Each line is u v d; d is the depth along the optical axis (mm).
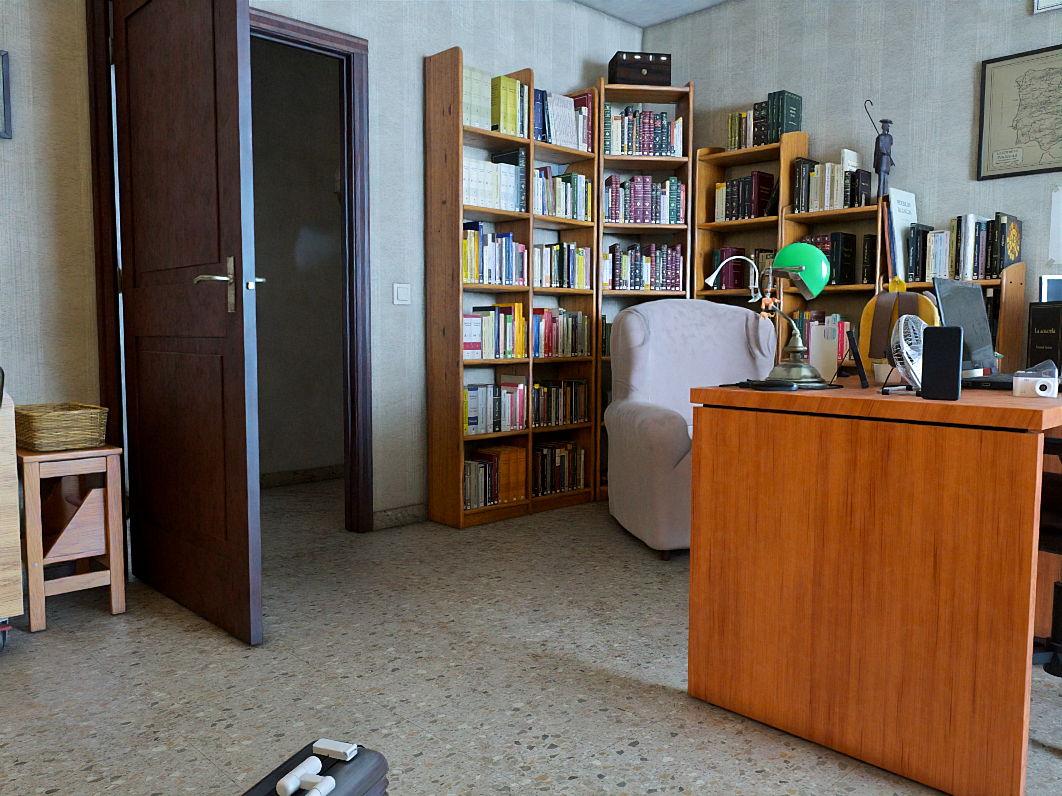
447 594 2819
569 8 4374
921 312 2374
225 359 2378
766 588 1863
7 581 2234
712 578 1966
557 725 1886
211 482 2477
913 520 1623
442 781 1650
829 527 1748
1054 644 1982
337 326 4959
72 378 2851
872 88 3863
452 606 2697
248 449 2293
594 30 4514
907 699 1649
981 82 3515
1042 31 3362
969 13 3552
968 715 1568
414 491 3872
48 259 2780
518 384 3948
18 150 2702
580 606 2702
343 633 2453
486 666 2216
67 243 2816
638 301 4907
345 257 3604
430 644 2370
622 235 4773
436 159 3723
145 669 2187
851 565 1718
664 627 2513
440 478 3822
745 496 1890
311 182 4787
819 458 1757
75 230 2831
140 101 2727
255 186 4559
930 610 1609
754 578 1884
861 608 1708
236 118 2229
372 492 3695
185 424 2596
